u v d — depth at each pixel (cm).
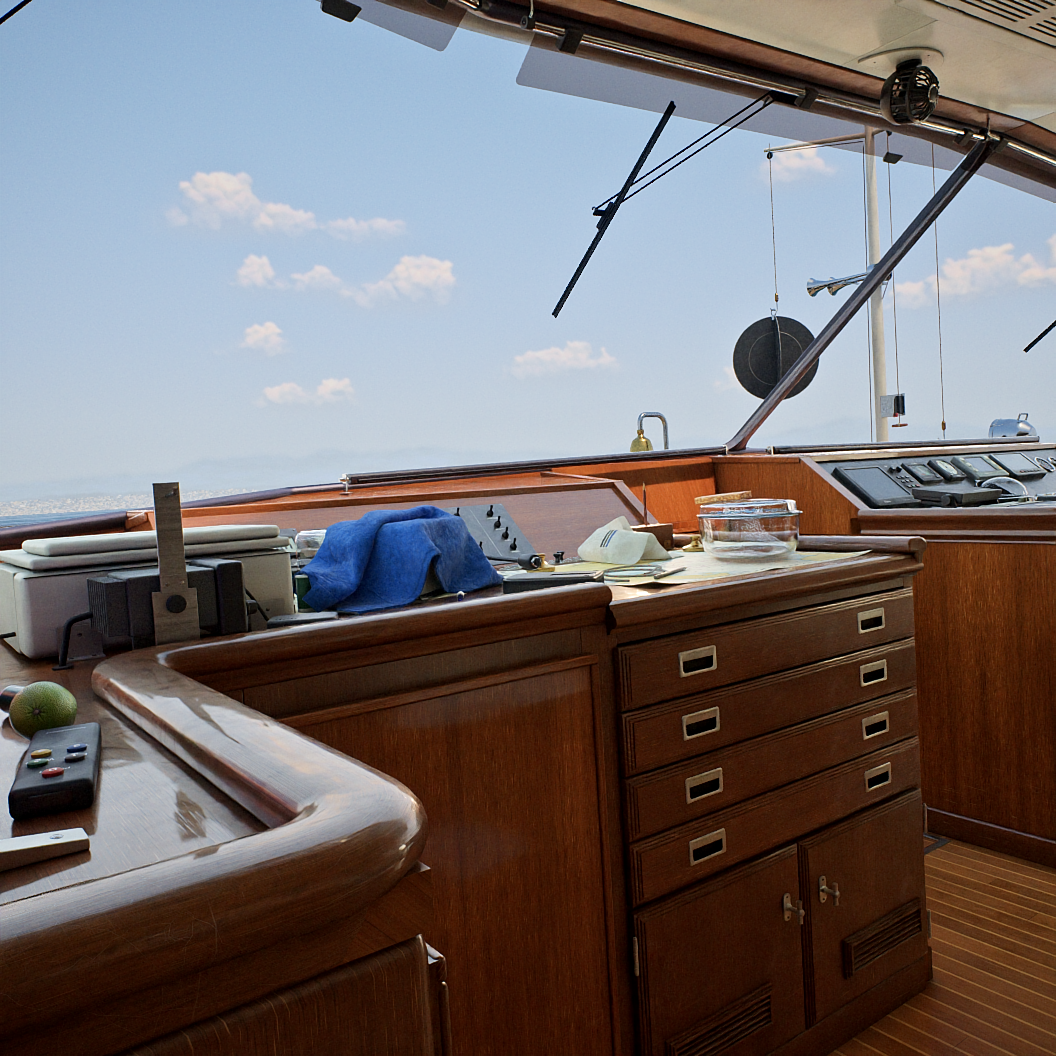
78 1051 34.8
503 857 122.7
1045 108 232.0
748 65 183.4
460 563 161.0
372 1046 42.4
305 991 40.6
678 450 303.8
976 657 248.7
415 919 43.7
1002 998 180.2
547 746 127.0
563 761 128.7
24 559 115.5
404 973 43.4
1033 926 206.9
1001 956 195.3
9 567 127.3
